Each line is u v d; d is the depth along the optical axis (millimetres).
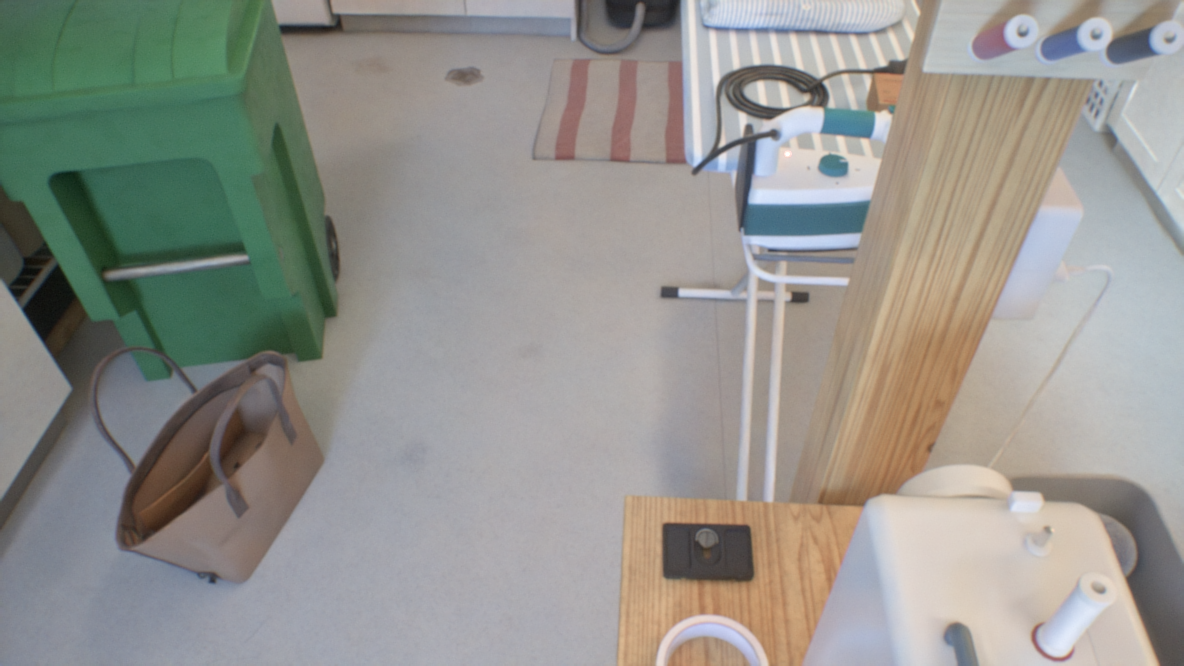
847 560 547
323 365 1989
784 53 1229
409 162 2591
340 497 1727
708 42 1254
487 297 2155
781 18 1262
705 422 1863
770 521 829
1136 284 2179
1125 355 1999
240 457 1797
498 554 1633
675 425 1857
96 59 1406
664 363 1989
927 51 520
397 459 1795
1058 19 498
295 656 1488
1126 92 2448
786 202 899
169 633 1517
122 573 1603
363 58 3075
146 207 1676
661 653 710
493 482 1752
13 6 1504
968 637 424
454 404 1903
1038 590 459
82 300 1676
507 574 1603
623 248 2291
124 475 1766
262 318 1926
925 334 704
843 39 1261
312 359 1998
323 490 1739
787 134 878
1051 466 1771
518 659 1484
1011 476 768
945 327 697
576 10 3122
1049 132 566
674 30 3220
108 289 1688
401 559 1626
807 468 938
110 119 1430
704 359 1997
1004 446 789
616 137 2672
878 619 474
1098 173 2539
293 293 1785
